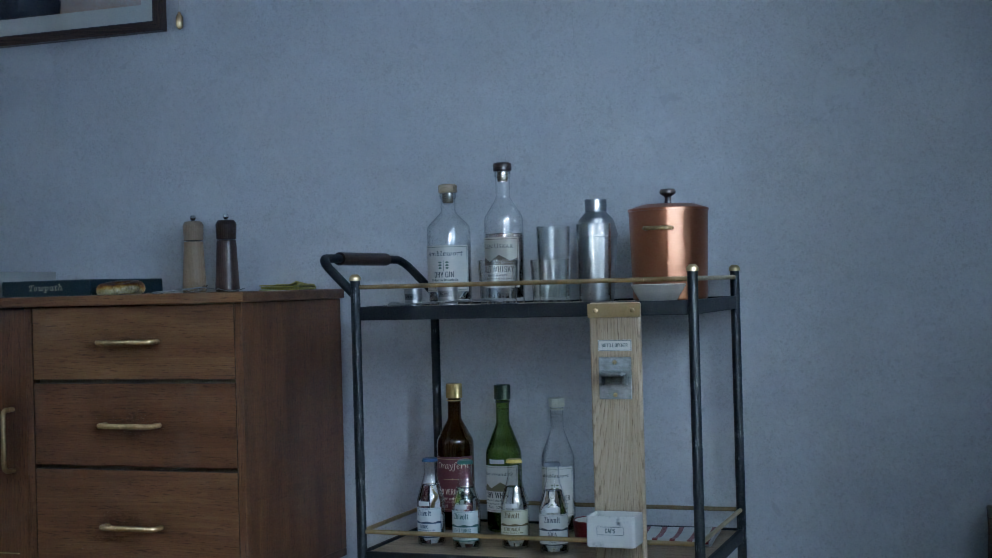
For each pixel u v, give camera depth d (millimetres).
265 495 2910
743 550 2863
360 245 3247
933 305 2813
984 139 2778
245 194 3350
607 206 3043
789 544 2913
